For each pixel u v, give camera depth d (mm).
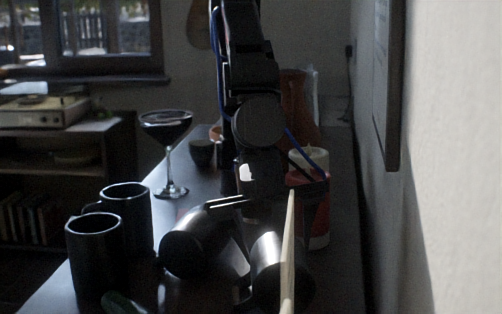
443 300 321
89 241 744
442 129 341
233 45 768
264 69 743
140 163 2925
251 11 849
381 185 782
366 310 740
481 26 246
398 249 559
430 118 386
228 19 832
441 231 337
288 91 1212
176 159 1429
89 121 2601
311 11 2586
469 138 270
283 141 1207
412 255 458
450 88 317
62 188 3007
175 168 1357
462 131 286
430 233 376
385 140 579
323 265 866
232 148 1096
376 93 707
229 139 1081
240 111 682
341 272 842
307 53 2643
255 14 843
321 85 2676
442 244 332
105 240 751
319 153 1058
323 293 785
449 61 320
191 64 2738
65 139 2922
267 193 676
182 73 2758
